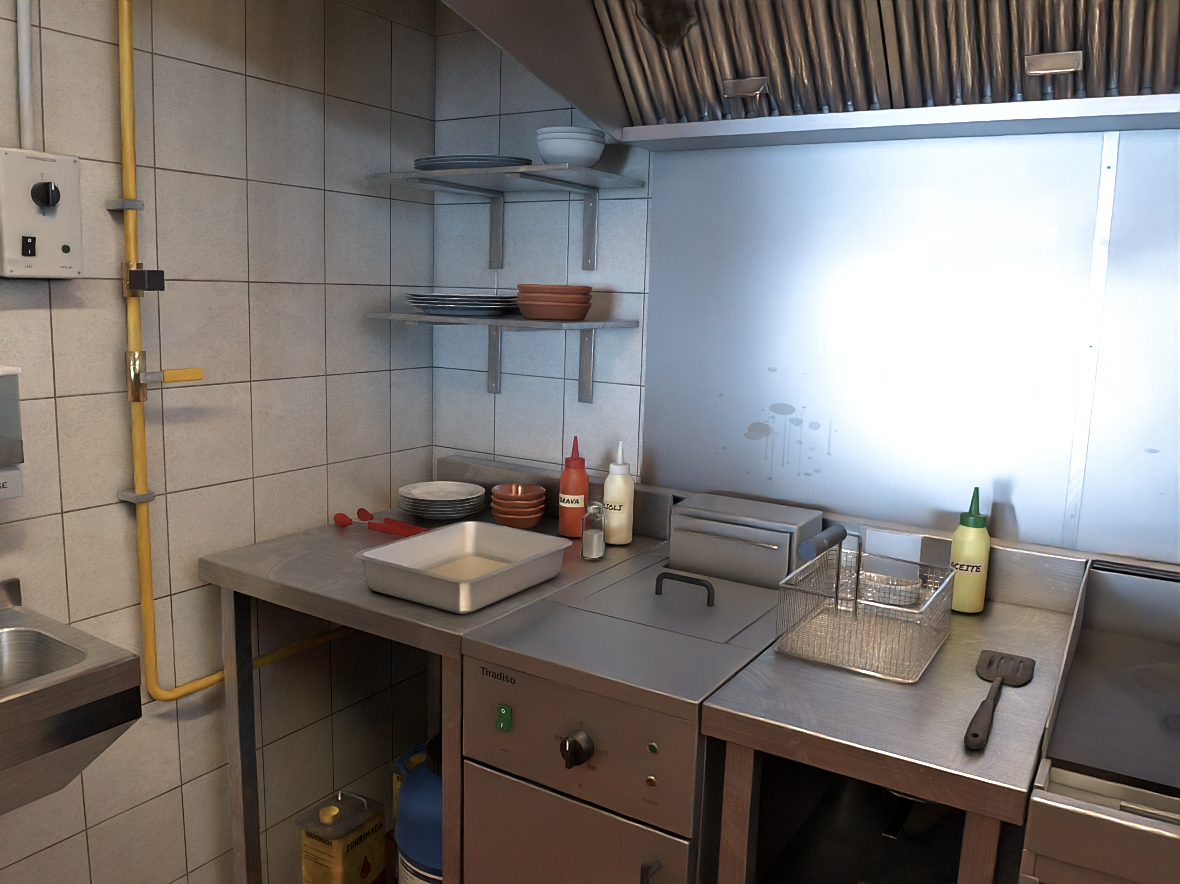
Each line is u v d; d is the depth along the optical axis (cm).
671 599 160.0
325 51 196.4
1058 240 157.7
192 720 186.3
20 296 149.0
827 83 162.0
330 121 199.9
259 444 193.5
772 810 151.8
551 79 162.0
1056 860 98.8
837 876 143.3
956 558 156.4
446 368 234.4
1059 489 162.3
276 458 197.7
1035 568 159.8
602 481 208.5
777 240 184.5
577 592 162.4
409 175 194.6
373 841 198.5
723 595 163.2
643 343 203.7
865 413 179.2
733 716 117.8
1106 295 154.8
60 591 160.1
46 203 143.2
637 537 200.1
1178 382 150.6
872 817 160.2
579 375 212.6
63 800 164.1
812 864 146.3
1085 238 155.5
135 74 161.2
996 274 163.7
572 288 189.6
